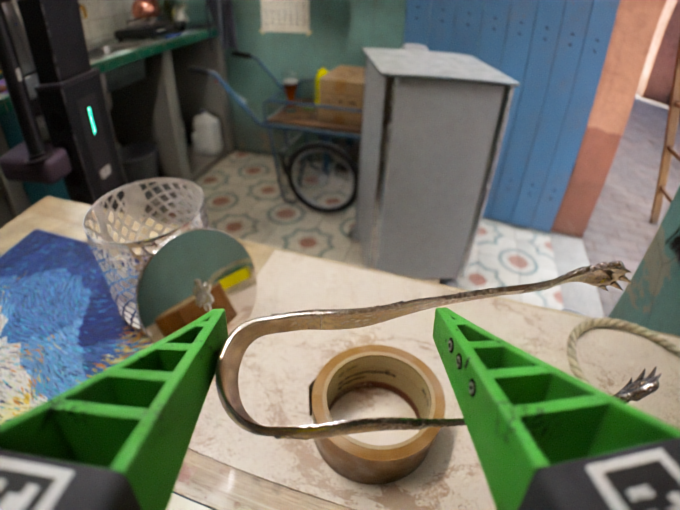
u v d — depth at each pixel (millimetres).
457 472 271
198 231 326
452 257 1491
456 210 1356
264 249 488
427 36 1634
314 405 267
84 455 76
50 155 963
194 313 333
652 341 366
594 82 1469
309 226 1978
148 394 87
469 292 130
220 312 125
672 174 2853
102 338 364
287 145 1950
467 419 93
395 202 1321
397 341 374
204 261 333
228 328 360
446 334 115
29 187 1266
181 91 2465
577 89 1518
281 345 368
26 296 403
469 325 114
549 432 74
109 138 1133
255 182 2336
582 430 75
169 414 78
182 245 317
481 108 1127
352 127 1835
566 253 1855
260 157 2620
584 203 1850
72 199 1134
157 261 303
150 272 300
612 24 1299
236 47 1926
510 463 67
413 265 1502
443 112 1132
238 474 270
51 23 814
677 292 762
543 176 1813
